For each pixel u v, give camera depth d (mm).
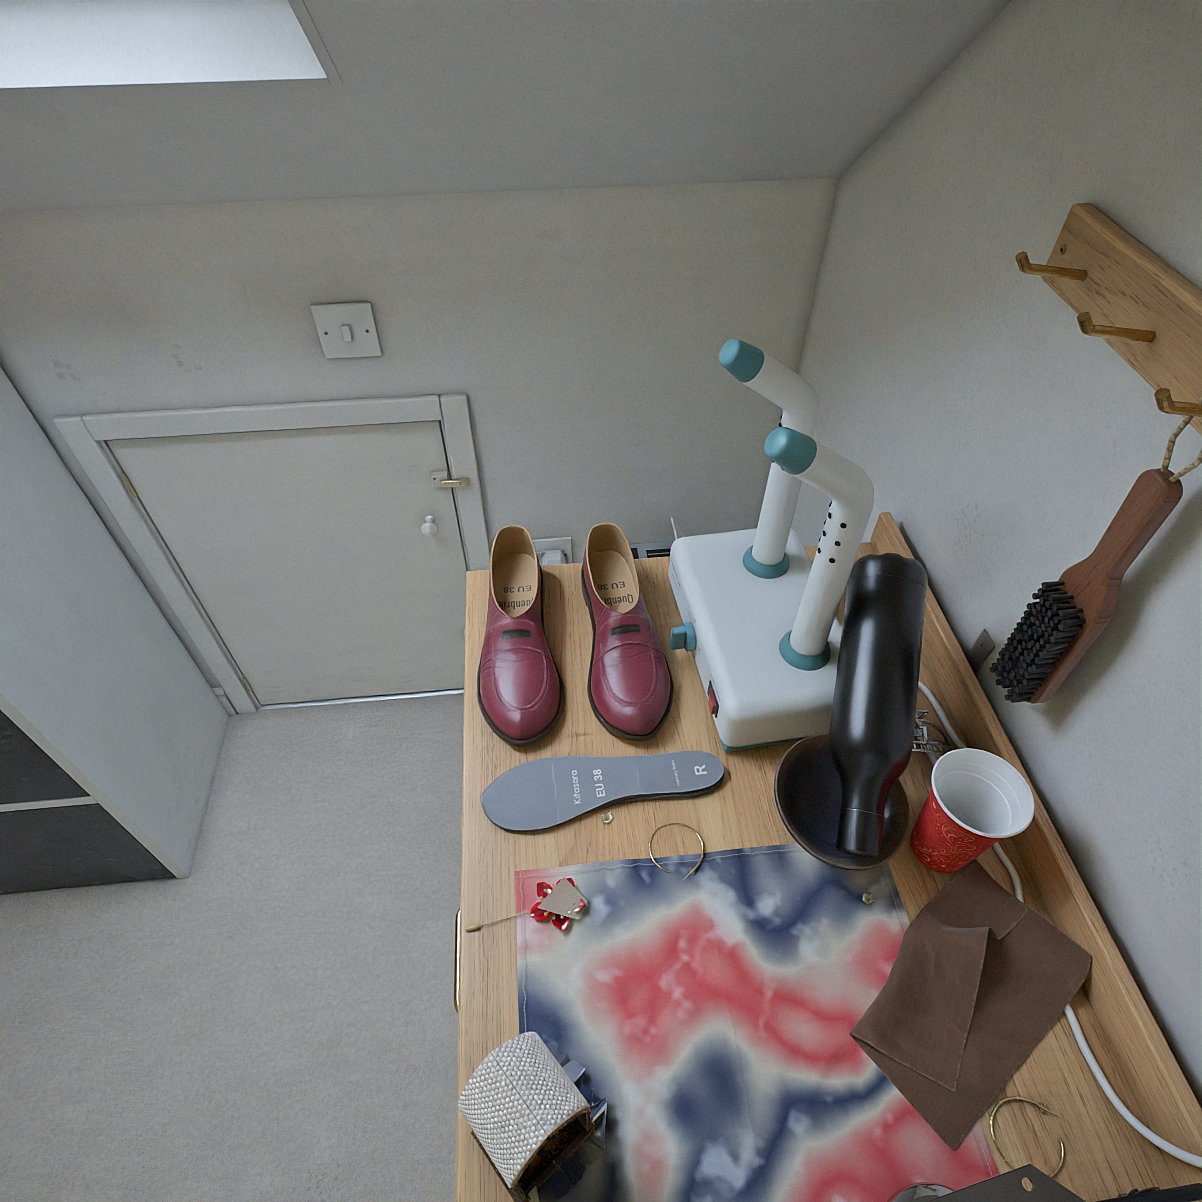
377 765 1732
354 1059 1349
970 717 769
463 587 1594
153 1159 1255
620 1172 550
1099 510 613
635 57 722
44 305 1078
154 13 703
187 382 1187
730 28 686
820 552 655
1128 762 602
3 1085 1324
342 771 1722
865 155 973
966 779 674
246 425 1239
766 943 653
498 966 642
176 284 1074
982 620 790
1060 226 632
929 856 681
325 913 1516
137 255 1040
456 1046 1363
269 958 1460
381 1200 1220
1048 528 676
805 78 782
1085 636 590
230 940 1482
